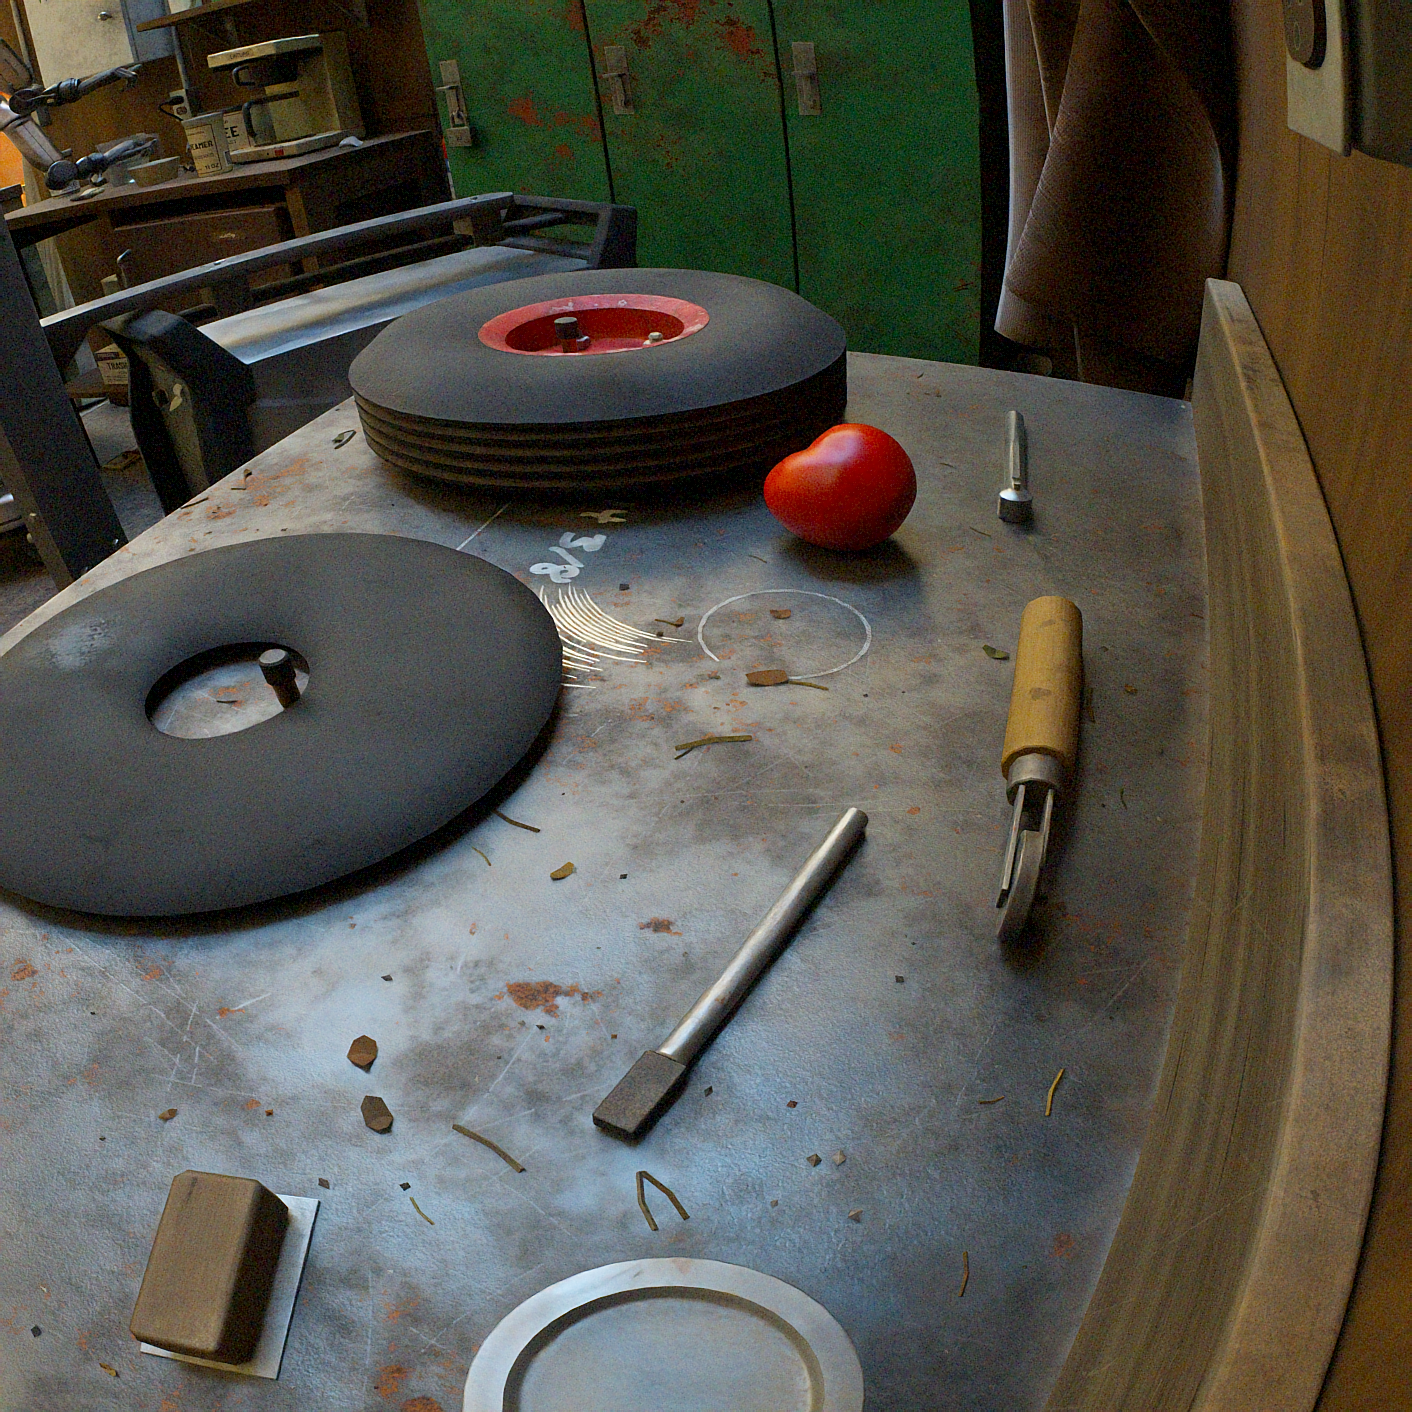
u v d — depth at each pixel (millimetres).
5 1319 213
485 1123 261
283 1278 224
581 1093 266
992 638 398
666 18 1348
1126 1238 192
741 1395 155
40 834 341
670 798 350
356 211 2062
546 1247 229
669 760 365
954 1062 257
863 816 324
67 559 1113
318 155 1912
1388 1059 138
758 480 518
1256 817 234
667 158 1562
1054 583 424
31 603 2258
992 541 454
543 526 502
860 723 368
